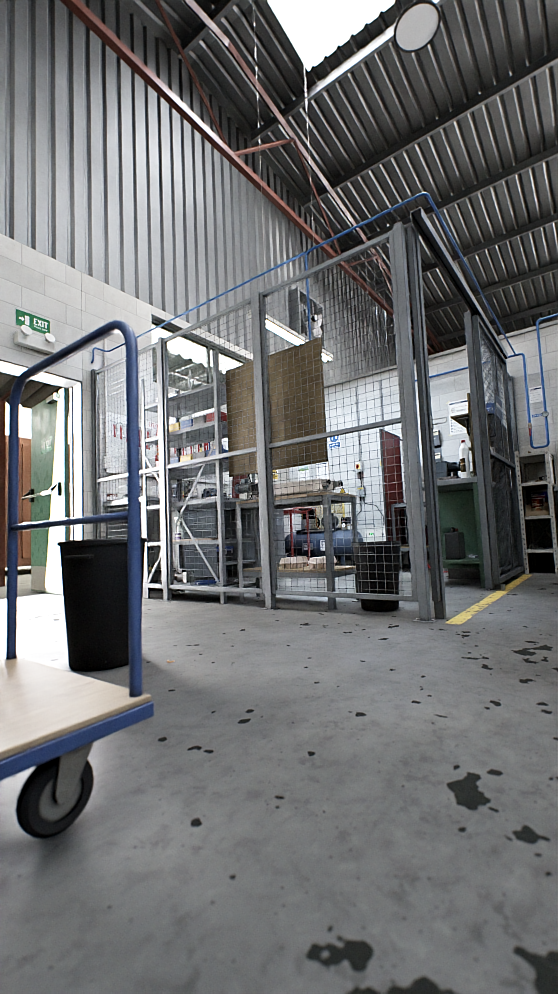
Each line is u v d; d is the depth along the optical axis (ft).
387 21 18.060
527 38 18.521
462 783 2.716
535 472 16.243
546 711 3.714
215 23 17.750
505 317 36.865
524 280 31.915
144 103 17.705
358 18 17.988
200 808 2.578
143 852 2.232
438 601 7.789
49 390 19.467
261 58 19.480
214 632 7.473
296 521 22.579
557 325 15.990
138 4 17.198
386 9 17.676
